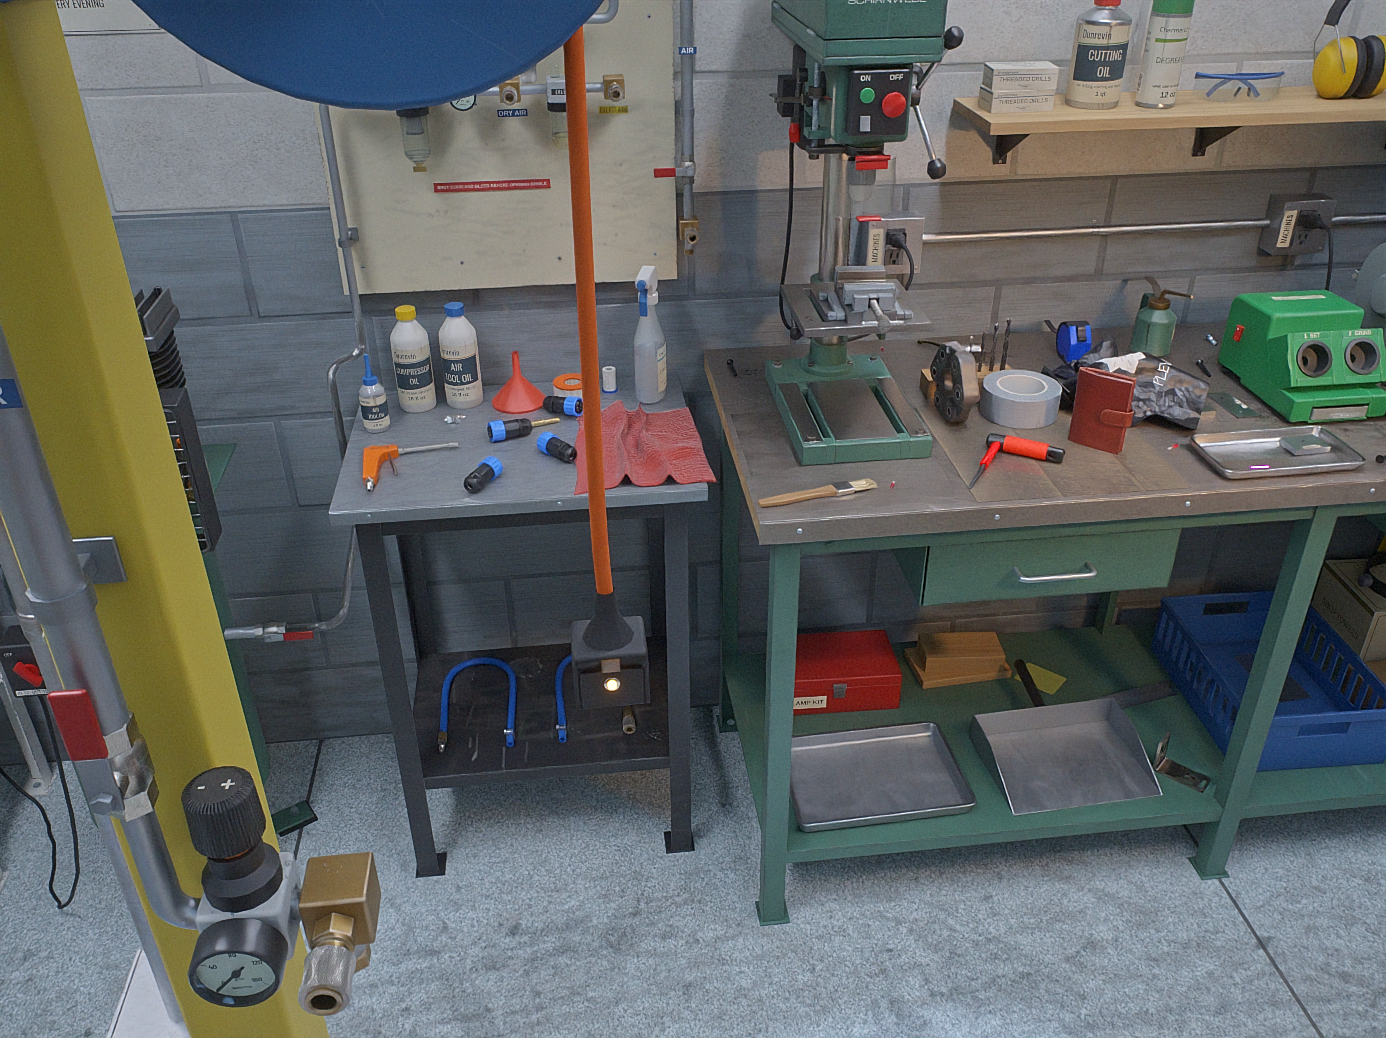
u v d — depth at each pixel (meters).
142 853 0.572
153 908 0.593
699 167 2.097
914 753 2.333
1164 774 2.276
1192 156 2.191
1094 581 1.895
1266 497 1.799
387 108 0.419
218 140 1.977
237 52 0.406
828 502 1.759
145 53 1.896
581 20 0.412
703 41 1.988
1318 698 2.463
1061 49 2.068
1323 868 2.309
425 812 2.227
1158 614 2.760
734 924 2.203
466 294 2.163
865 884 2.283
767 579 2.573
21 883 2.300
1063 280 2.296
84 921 2.219
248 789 0.565
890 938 2.173
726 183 2.118
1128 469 1.838
